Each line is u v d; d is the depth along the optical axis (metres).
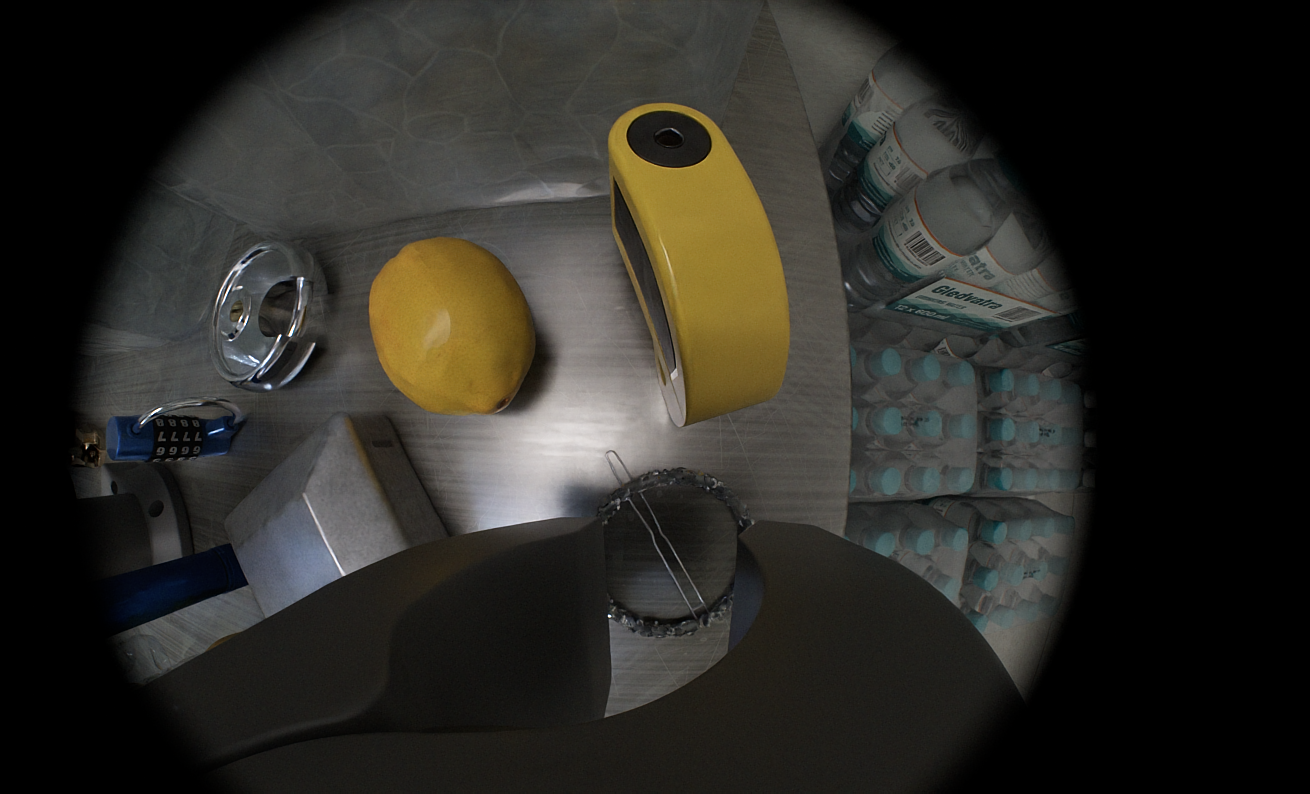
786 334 0.083
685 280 0.076
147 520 0.144
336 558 0.104
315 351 0.150
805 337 0.130
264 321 0.132
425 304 0.089
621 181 0.077
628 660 0.138
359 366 0.148
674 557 0.136
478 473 0.142
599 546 0.094
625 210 0.086
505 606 0.057
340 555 0.105
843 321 0.128
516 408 0.141
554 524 0.084
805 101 0.239
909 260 0.189
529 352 0.112
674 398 0.113
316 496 0.107
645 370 0.136
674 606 0.136
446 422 0.144
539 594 0.064
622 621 0.132
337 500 0.109
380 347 0.097
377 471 0.120
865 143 0.205
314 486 0.107
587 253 0.137
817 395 0.129
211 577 0.126
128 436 0.096
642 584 0.137
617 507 0.134
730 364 0.088
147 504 0.146
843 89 0.211
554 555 0.067
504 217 0.141
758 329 0.082
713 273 0.076
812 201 0.127
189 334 0.163
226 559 0.138
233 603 0.160
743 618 0.053
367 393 0.147
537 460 0.140
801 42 0.177
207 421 0.143
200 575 0.120
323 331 0.150
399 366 0.095
